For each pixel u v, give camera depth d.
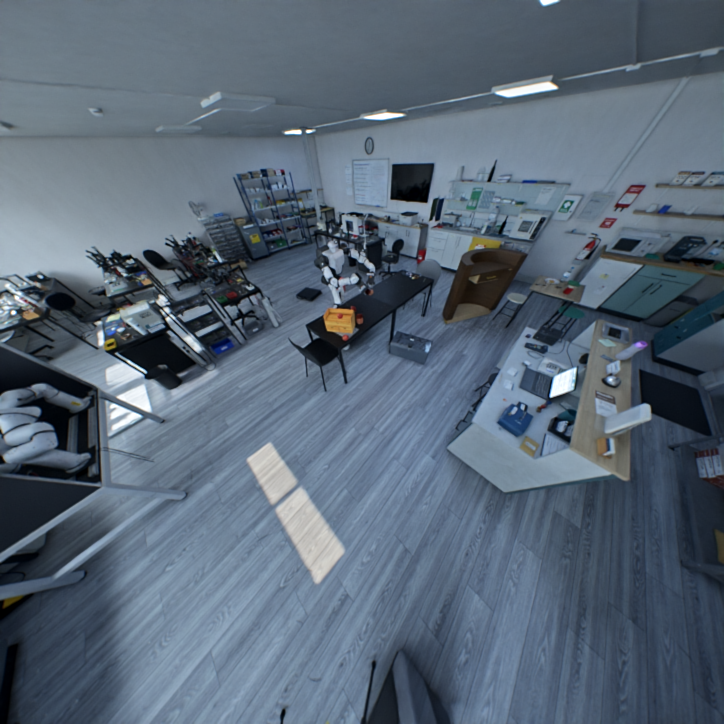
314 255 6.097
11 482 0.931
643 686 1.093
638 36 1.242
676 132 2.429
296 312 3.896
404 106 2.777
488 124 3.417
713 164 2.391
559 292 2.620
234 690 1.140
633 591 1.323
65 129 2.835
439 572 1.421
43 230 3.551
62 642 1.284
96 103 1.826
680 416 2.119
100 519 1.727
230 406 2.466
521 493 1.720
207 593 1.402
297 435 2.170
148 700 1.131
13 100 1.623
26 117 2.123
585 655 1.167
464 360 2.821
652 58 1.615
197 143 4.320
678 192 2.634
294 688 1.136
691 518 1.493
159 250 4.714
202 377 2.822
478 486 1.770
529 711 1.059
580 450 1.002
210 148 4.491
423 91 2.118
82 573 1.478
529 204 3.630
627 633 1.212
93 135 3.445
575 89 2.452
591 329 1.789
